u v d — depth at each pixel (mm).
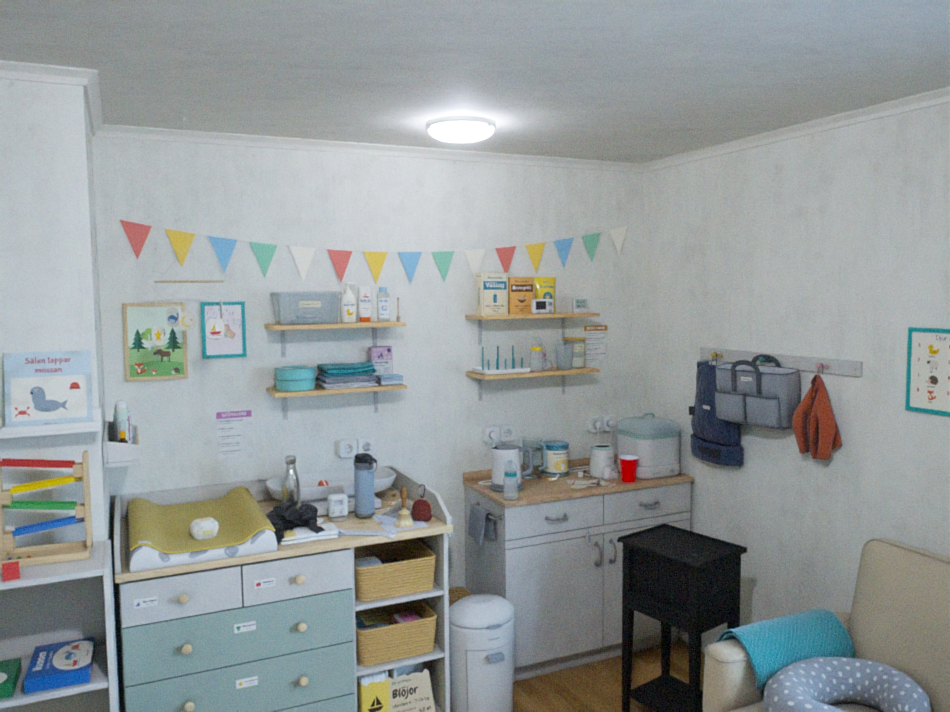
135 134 3068
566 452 3857
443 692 3090
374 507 3126
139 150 3092
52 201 2281
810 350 3166
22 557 2219
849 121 2936
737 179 3497
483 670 3120
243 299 3302
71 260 2313
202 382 3256
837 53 2182
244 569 2686
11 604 2289
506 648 3164
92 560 2212
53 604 2336
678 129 3203
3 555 2204
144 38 1996
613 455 3830
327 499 3072
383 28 1938
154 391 3179
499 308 3649
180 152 3156
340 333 3490
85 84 2285
